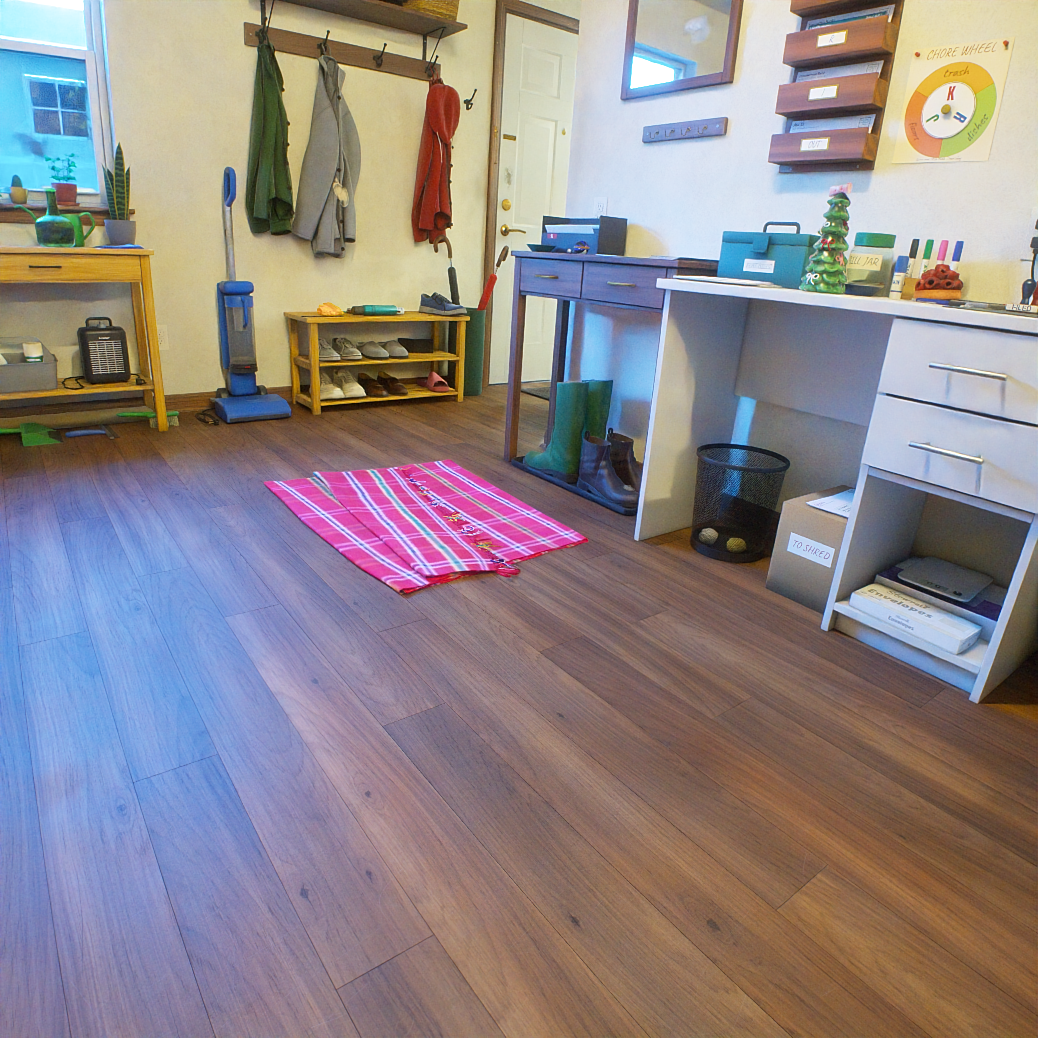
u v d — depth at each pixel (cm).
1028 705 135.0
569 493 243.3
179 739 112.5
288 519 205.5
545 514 222.2
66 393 263.7
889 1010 75.7
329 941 80.9
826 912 88.2
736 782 111.0
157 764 106.7
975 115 150.4
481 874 91.6
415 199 351.2
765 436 211.6
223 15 281.0
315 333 318.2
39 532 185.7
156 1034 69.0
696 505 198.2
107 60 263.1
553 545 197.4
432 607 160.4
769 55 187.4
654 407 191.3
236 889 86.7
